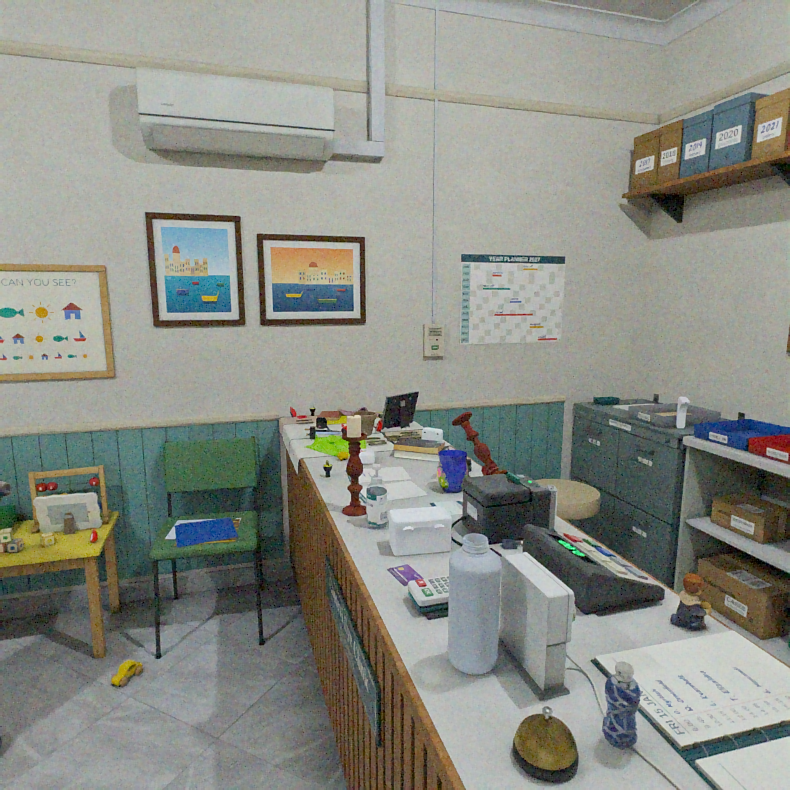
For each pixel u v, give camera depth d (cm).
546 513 142.4
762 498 273.8
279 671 231.4
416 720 84.5
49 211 247.6
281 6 261.0
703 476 261.3
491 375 324.7
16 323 250.3
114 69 245.9
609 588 108.9
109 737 196.7
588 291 334.3
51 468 264.3
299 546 254.8
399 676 92.5
